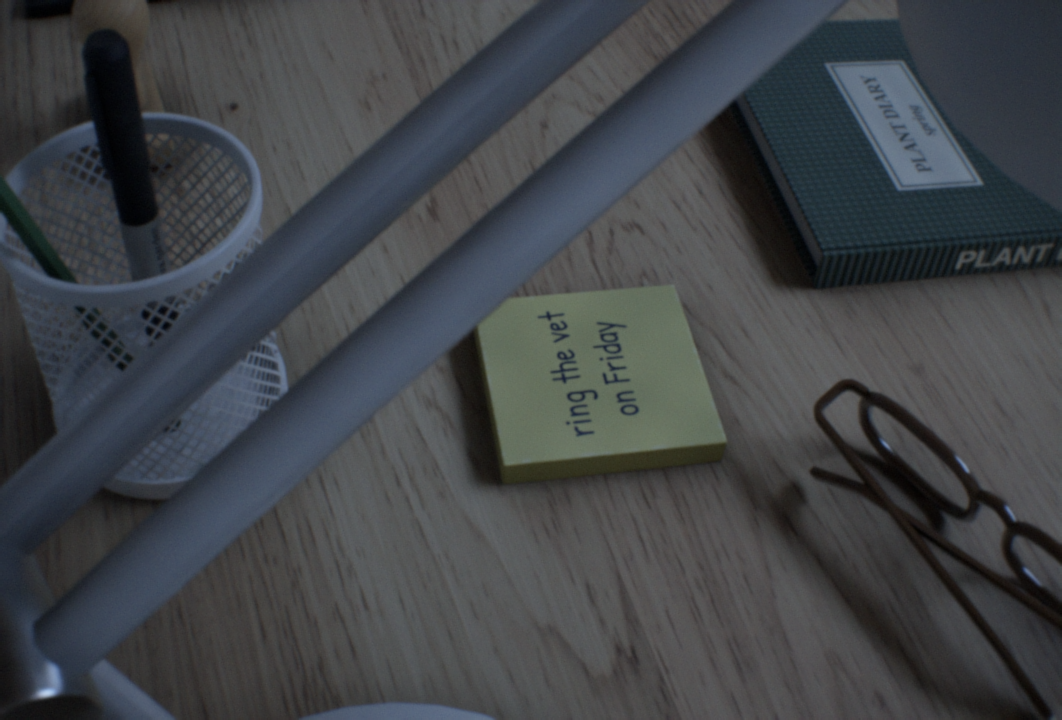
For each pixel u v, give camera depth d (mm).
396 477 428
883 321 491
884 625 398
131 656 376
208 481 129
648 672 383
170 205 514
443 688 376
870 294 501
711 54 128
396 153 138
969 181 522
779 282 502
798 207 518
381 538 411
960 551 386
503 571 405
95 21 484
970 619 379
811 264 507
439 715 352
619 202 529
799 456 443
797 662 388
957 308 498
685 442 431
